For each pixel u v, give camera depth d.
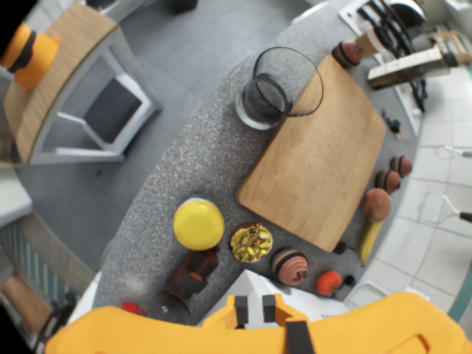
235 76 0.234
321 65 0.258
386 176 0.327
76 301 0.751
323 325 0.061
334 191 0.289
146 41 0.836
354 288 0.395
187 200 0.198
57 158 0.298
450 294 0.148
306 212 0.273
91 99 0.765
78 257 0.805
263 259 0.283
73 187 0.783
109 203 0.906
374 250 0.406
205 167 0.237
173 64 0.944
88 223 0.846
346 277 0.371
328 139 0.274
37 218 0.611
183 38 0.929
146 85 0.590
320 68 0.257
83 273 0.817
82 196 0.819
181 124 1.026
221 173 0.245
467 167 0.243
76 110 0.725
